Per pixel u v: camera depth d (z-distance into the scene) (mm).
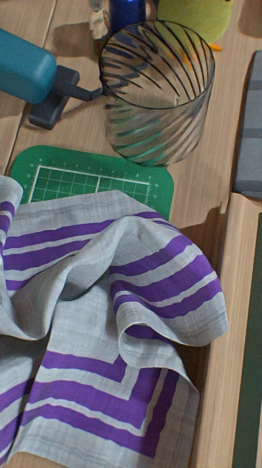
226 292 432
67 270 410
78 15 587
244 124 535
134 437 433
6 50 503
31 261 481
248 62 569
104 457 427
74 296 455
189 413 428
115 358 449
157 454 427
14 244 487
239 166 518
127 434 434
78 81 552
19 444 420
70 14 587
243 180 511
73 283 449
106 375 446
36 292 445
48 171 515
